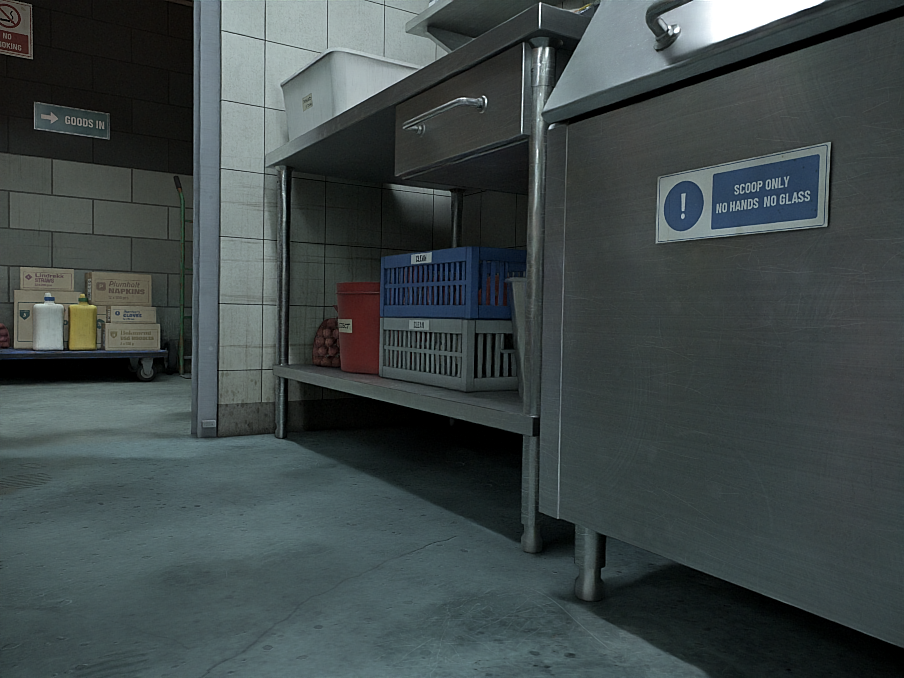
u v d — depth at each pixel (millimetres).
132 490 1554
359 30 2422
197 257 2264
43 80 4098
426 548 1198
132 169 4341
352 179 2424
